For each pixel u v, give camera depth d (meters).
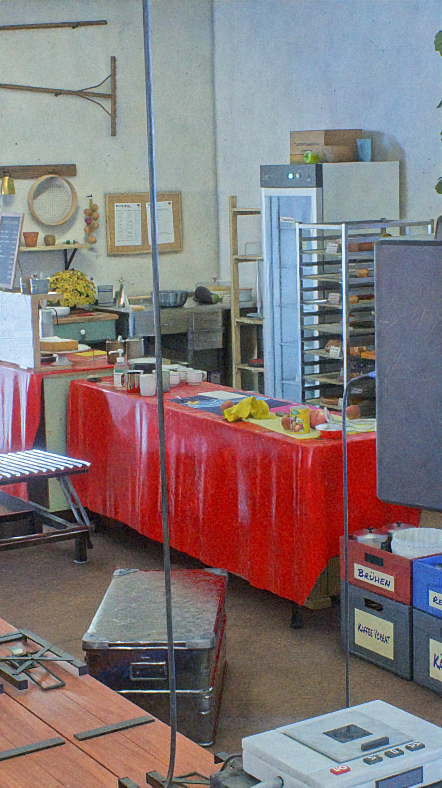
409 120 8.557
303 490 5.399
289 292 8.699
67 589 6.240
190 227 10.442
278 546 5.571
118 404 6.758
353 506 5.456
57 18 9.723
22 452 6.919
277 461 5.548
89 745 3.648
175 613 4.710
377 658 5.161
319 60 9.276
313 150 8.682
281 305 8.932
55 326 9.377
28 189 9.754
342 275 8.236
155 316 2.098
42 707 3.917
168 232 10.331
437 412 2.305
